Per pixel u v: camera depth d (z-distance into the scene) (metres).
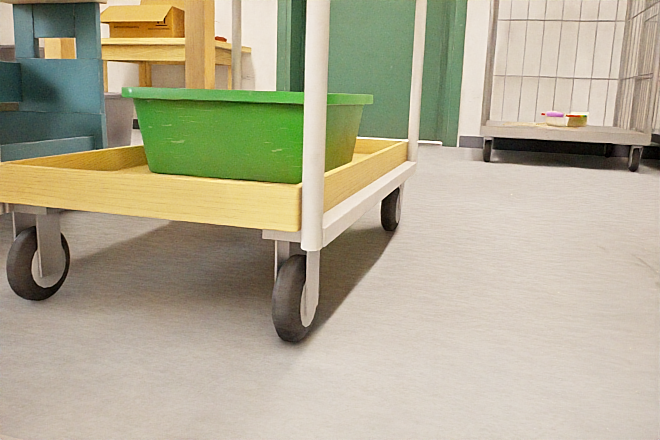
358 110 0.992
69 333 0.672
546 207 1.585
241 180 0.861
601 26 3.112
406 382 0.586
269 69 3.675
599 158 3.079
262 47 3.660
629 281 0.945
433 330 0.720
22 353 0.617
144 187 0.642
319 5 0.553
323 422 0.509
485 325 0.741
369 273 0.942
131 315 0.733
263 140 0.831
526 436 0.497
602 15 3.100
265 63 3.675
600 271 0.996
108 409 0.516
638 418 0.530
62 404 0.521
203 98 0.819
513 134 2.560
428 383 0.586
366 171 0.896
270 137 0.826
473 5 3.271
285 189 0.596
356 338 0.689
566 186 1.997
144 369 0.593
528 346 0.681
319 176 0.590
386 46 3.653
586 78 3.140
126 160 0.942
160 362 0.610
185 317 0.733
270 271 0.935
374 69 3.702
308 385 0.574
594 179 2.211
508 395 0.566
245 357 0.629
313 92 0.570
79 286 0.832
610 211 1.560
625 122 3.169
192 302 0.786
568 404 0.552
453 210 1.496
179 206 0.635
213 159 0.863
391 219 1.196
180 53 3.203
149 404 0.527
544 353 0.664
